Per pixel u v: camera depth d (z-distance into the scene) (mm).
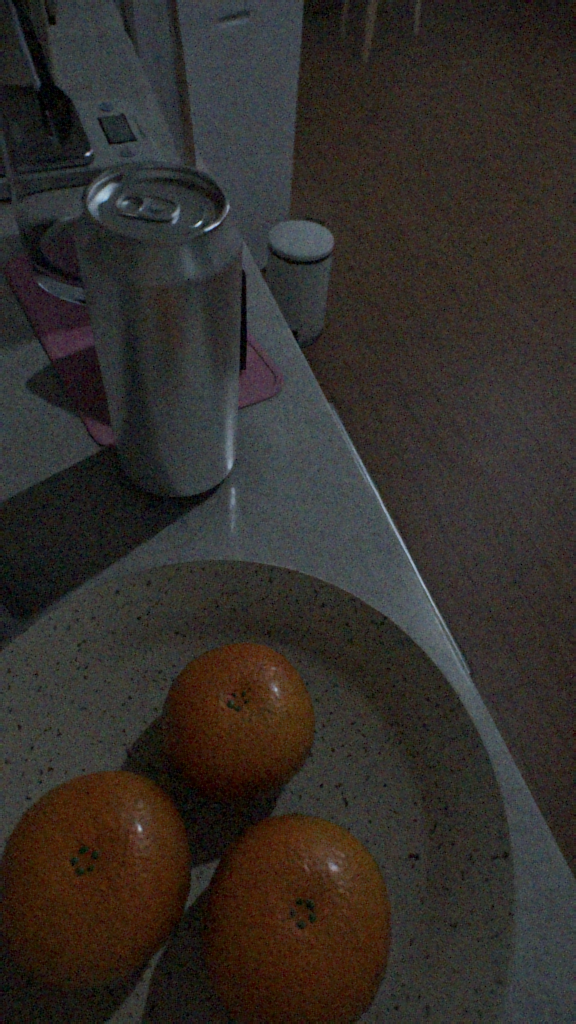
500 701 1222
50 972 193
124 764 263
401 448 1601
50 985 198
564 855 1069
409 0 3815
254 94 1576
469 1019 197
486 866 224
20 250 486
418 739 260
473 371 1800
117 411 306
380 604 324
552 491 1552
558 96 3075
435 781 250
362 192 2370
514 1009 229
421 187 2426
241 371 420
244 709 237
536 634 1314
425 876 237
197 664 251
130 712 275
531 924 245
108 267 238
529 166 2600
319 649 284
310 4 3636
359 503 363
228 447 339
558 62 3360
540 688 1244
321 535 347
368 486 371
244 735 232
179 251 236
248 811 256
